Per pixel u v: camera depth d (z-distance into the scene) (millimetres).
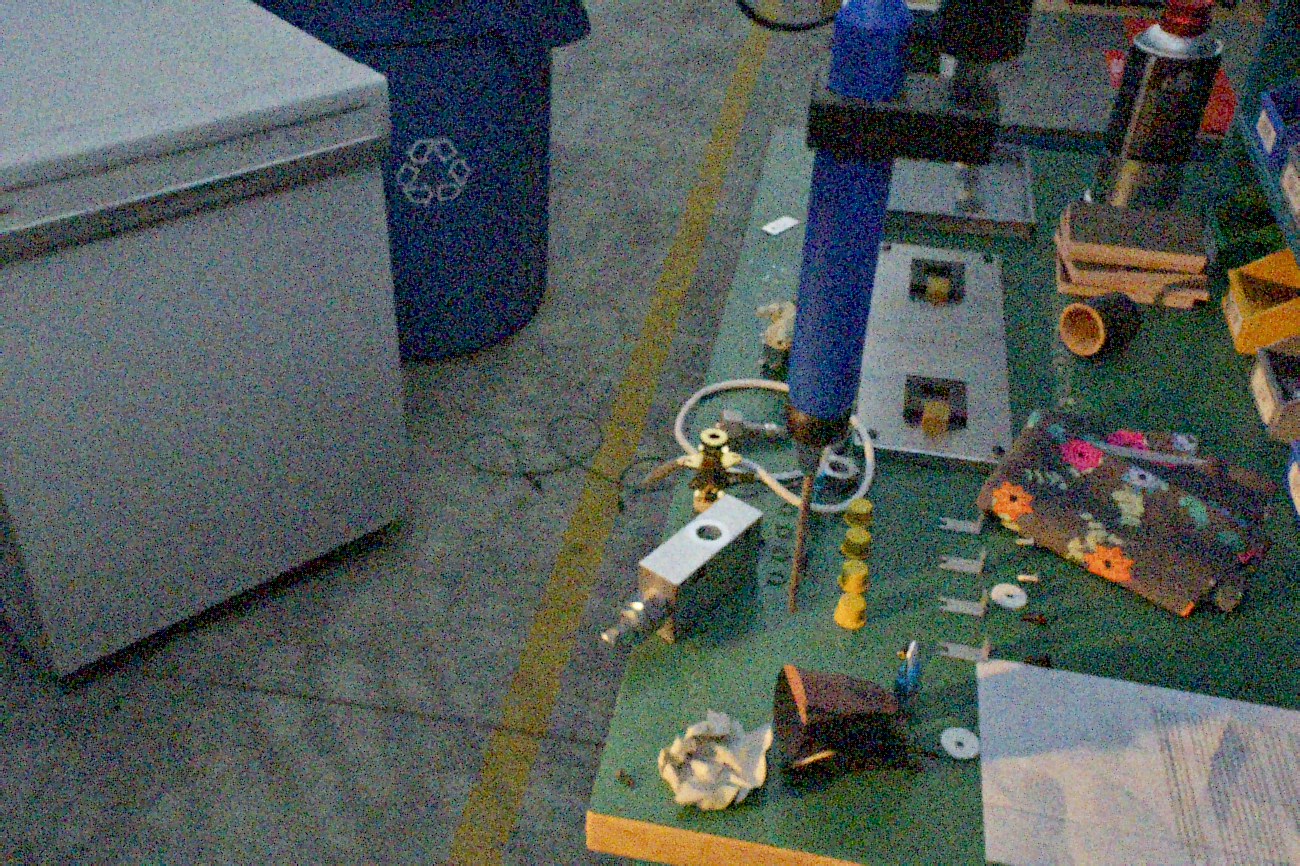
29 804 1903
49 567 1905
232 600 2241
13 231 1620
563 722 2040
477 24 2463
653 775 886
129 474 1918
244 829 1871
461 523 2422
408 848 1850
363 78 1855
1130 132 1542
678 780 871
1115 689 966
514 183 2745
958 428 1203
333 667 2121
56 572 1916
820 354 659
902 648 985
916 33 2200
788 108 4111
